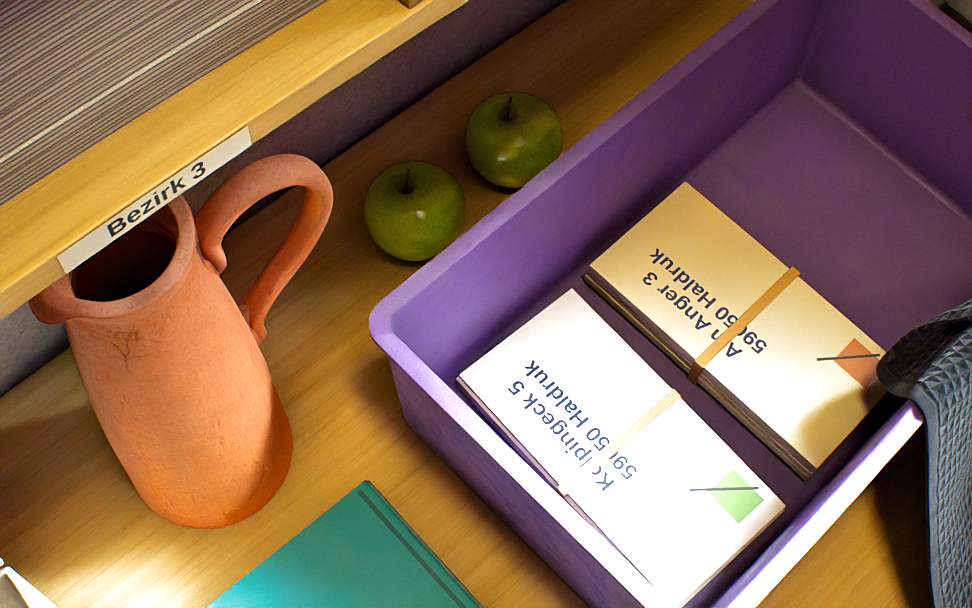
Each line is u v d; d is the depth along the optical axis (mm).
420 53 953
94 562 799
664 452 818
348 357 875
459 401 699
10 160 385
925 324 759
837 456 842
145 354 607
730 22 836
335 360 873
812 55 966
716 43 826
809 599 799
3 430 841
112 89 397
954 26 843
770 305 863
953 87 870
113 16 372
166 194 411
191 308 609
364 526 784
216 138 412
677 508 800
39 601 674
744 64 880
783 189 945
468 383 838
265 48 431
